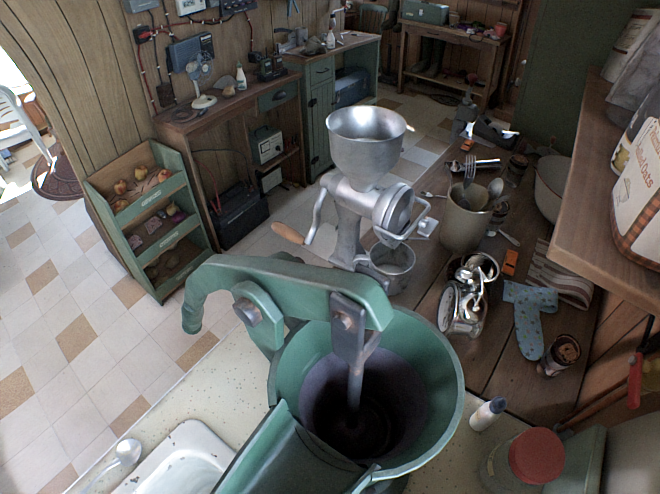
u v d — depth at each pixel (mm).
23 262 1926
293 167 2294
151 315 1675
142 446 457
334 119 537
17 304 1683
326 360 267
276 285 188
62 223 2196
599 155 434
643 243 269
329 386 289
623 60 675
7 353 1460
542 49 918
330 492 197
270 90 1661
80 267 1895
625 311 503
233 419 501
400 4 3041
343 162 515
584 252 299
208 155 1917
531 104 1066
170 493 461
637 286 268
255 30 1701
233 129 1897
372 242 784
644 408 330
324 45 1965
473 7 2782
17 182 2662
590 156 429
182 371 1473
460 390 203
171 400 517
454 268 718
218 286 259
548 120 1059
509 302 665
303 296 175
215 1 1363
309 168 2284
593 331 604
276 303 204
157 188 1399
